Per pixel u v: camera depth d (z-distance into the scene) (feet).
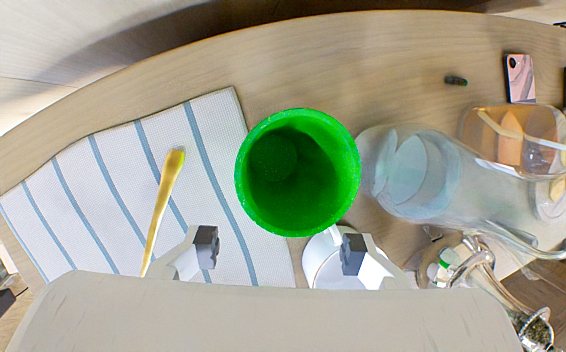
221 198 0.893
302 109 0.515
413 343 0.278
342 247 0.495
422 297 0.330
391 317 0.305
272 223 0.609
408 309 0.314
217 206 0.900
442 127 0.957
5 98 0.729
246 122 0.820
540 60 0.917
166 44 1.089
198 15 0.888
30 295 3.560
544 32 0.859
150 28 0.844
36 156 0.693
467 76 0.892
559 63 0.941
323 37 0.758
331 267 1.072
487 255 0.878
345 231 0.948
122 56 1.005
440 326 0.295
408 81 0.863
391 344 0.277
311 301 0.317
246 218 0.936
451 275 0.875
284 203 0.739
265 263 1.016
